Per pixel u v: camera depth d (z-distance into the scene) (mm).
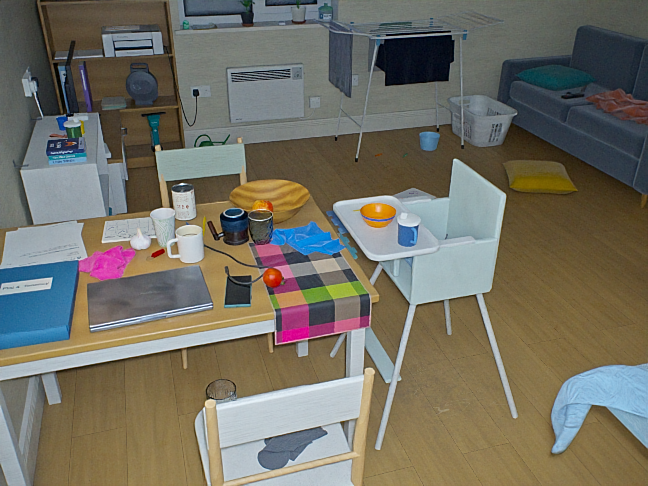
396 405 2423
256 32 4675
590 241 3597
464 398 2459
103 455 2206
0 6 2826
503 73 5132
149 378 2558
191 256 1906
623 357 2685
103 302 1692
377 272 2387
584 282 3211
